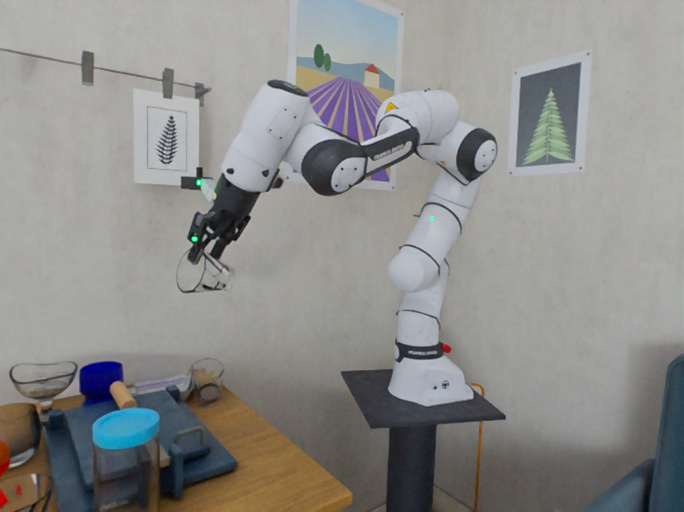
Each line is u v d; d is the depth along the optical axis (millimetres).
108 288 1081
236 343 1298
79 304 1047
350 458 1613
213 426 926
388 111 868
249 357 1328
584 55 1341
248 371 1331
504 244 1577
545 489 1485
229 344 1285
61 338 1031
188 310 1204
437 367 1154
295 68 1325
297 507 683
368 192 1543
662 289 1203
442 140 994
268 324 1356
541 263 1471
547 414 1471
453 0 1704
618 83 1272
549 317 1455
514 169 1535
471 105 1668
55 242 1006
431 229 1097
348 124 1462
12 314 971
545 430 1478
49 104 975
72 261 1030
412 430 1159
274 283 1355
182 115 1078
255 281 1316
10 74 930
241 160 732
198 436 801
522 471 1549
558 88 1406
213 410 998
